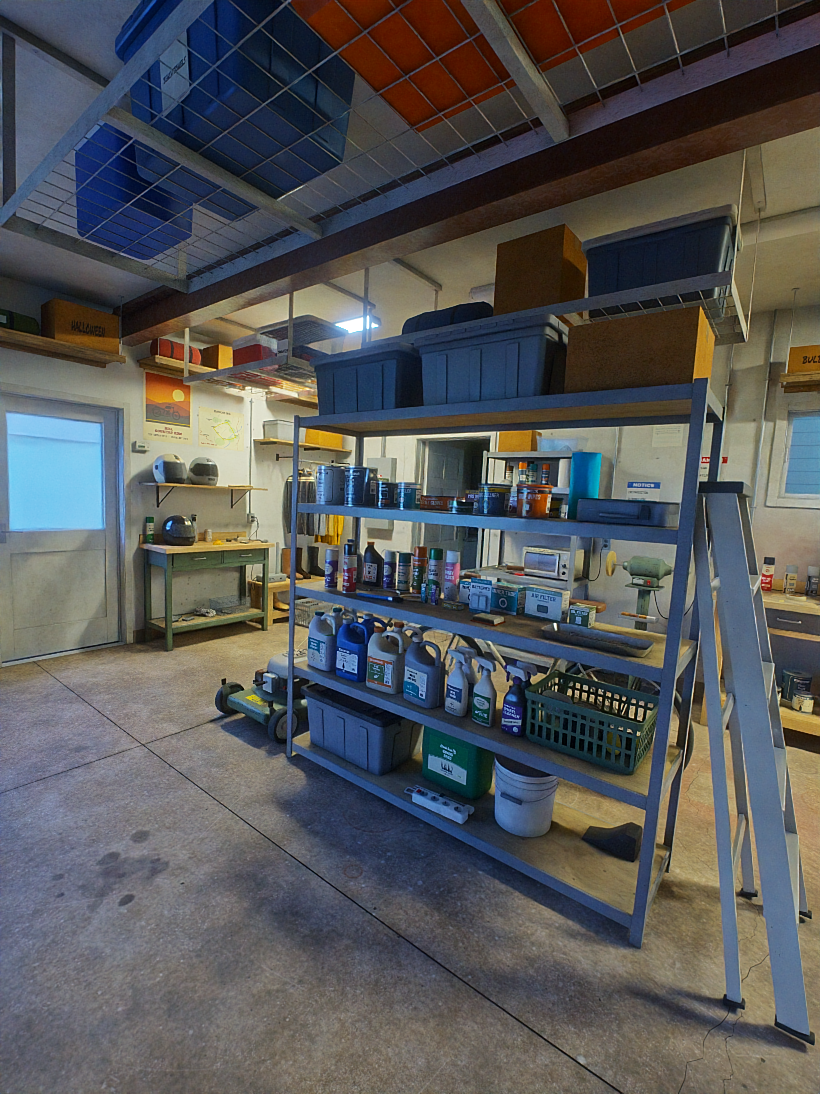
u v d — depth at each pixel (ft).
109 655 13.492
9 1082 3.726
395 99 3.415
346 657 8.035
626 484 13.472
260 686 10.454
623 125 5.536
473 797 7.237
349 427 8.795
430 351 6.641
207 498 16.089
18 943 4.911
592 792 8.149
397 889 5.922
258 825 6.942
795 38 2.713
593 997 4.684
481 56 3.051
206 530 15.771
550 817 6.642
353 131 6.373
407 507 7.231
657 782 5.049
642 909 5.204
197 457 15.670
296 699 9.896
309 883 5.944
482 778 7.277
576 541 13.001
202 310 10.706
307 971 4.821
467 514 6.445
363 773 7.869
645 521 5.346
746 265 9.277
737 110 4.879
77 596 13.765
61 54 5.281
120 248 5.790
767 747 4.460
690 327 4.846
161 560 14.056
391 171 7.147
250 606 17.225
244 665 13.289
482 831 6.609
